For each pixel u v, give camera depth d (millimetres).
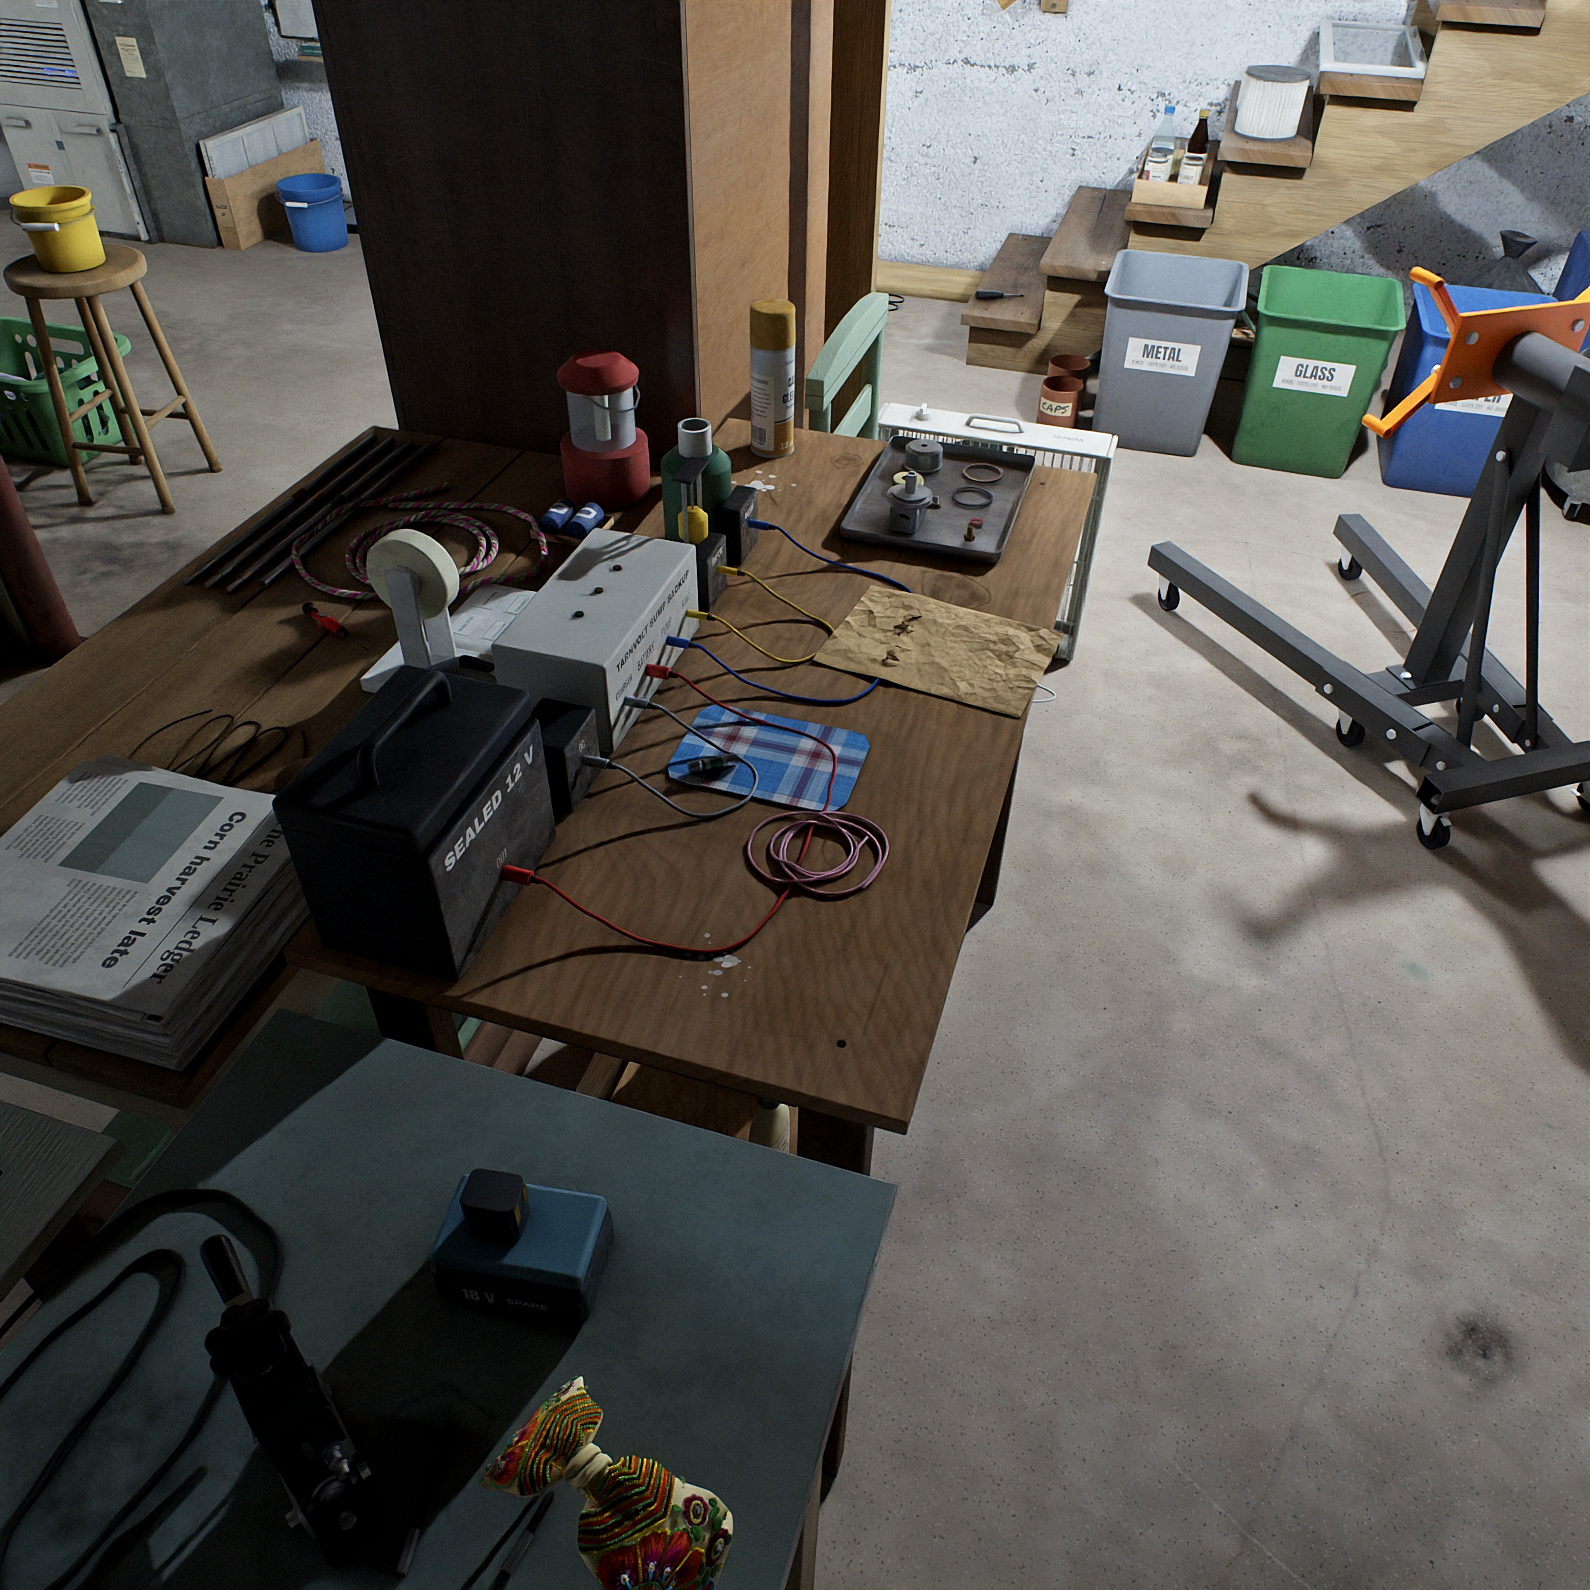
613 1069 1831
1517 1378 1708
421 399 2113
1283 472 3728
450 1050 1264
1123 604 3169
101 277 3099
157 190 5024
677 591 1427
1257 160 3616
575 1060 2088
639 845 1238
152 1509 780
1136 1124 2007
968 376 4234
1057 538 1704
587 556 1431
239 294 4733
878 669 1460
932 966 1123
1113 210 4397
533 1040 2076
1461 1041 2139
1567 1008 2197
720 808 1280
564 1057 2093
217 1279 777
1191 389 3653
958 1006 2184
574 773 1251
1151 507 3555
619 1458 806
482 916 1119
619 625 1325
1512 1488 1602
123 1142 1723
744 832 1254
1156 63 4329
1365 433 3935
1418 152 3526
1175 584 3063
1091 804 2590
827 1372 849
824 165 2337
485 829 1088
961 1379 1698
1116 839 2511
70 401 3546
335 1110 1002
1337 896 2398
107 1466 799
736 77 1839
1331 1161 1960
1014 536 1706
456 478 1984
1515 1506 1586
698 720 1386
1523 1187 1929
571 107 1732
